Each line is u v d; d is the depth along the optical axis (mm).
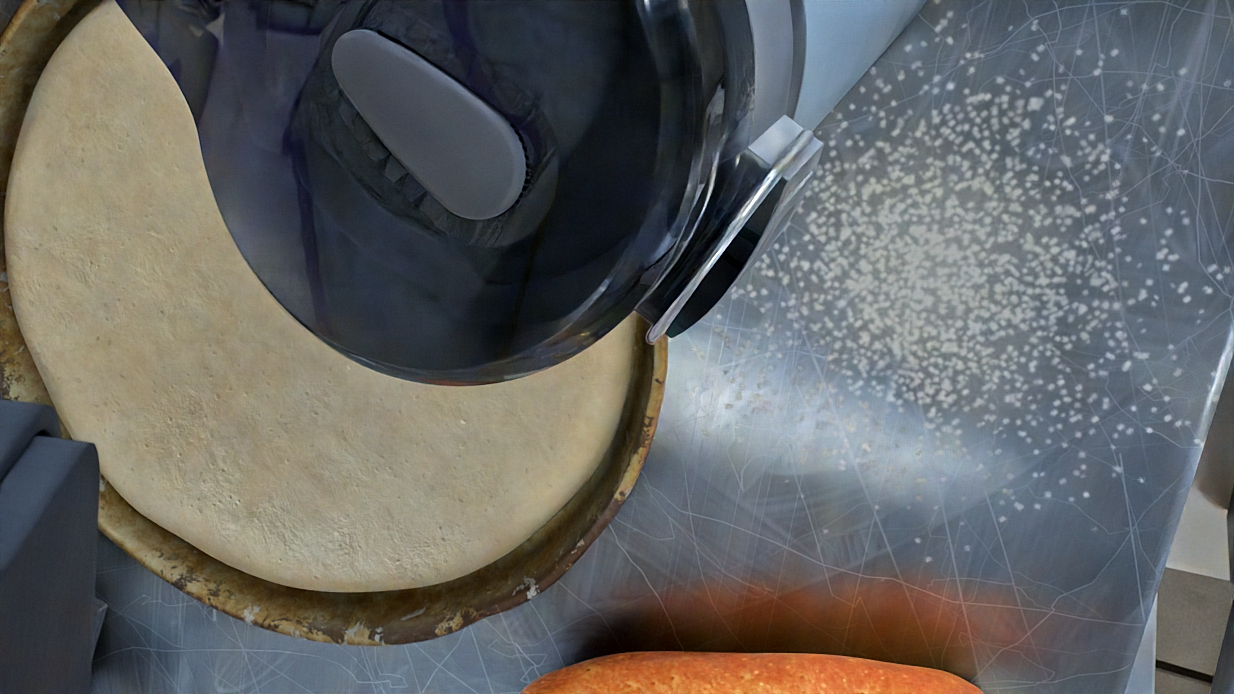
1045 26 436
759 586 513
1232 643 505
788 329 483
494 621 544
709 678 494
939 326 470
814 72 261
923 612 500
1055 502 477
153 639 586
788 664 491
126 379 537
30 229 525
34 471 68
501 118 209
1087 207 448
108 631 590
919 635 503
